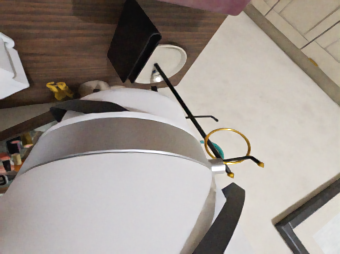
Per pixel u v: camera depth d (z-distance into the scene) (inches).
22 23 8.35
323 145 24.23
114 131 2.33
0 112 14.32
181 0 7.26
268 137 21.88
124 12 9.25
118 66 11.18
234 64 27.55
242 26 34.90
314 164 21.92
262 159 19.89
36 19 8.39
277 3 31.88
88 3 8.50
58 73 12.23
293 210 17.83
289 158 21.18
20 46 9.41
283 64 32.19
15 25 8.33
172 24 11.51
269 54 32.49
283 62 32.56
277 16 32.56
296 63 33.65
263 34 35.92
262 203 17.20
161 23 11.13
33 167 2.13
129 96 4.01
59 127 2.66
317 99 29.68
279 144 21.84
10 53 8.96
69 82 13.52
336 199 19.46
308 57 30.85
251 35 34.13
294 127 24.30
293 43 31.96
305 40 30.38
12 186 2.08
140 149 2.14
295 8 30.21
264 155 20.26
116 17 9.69
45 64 11.11
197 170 2.31
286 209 17.65
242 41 31.91
